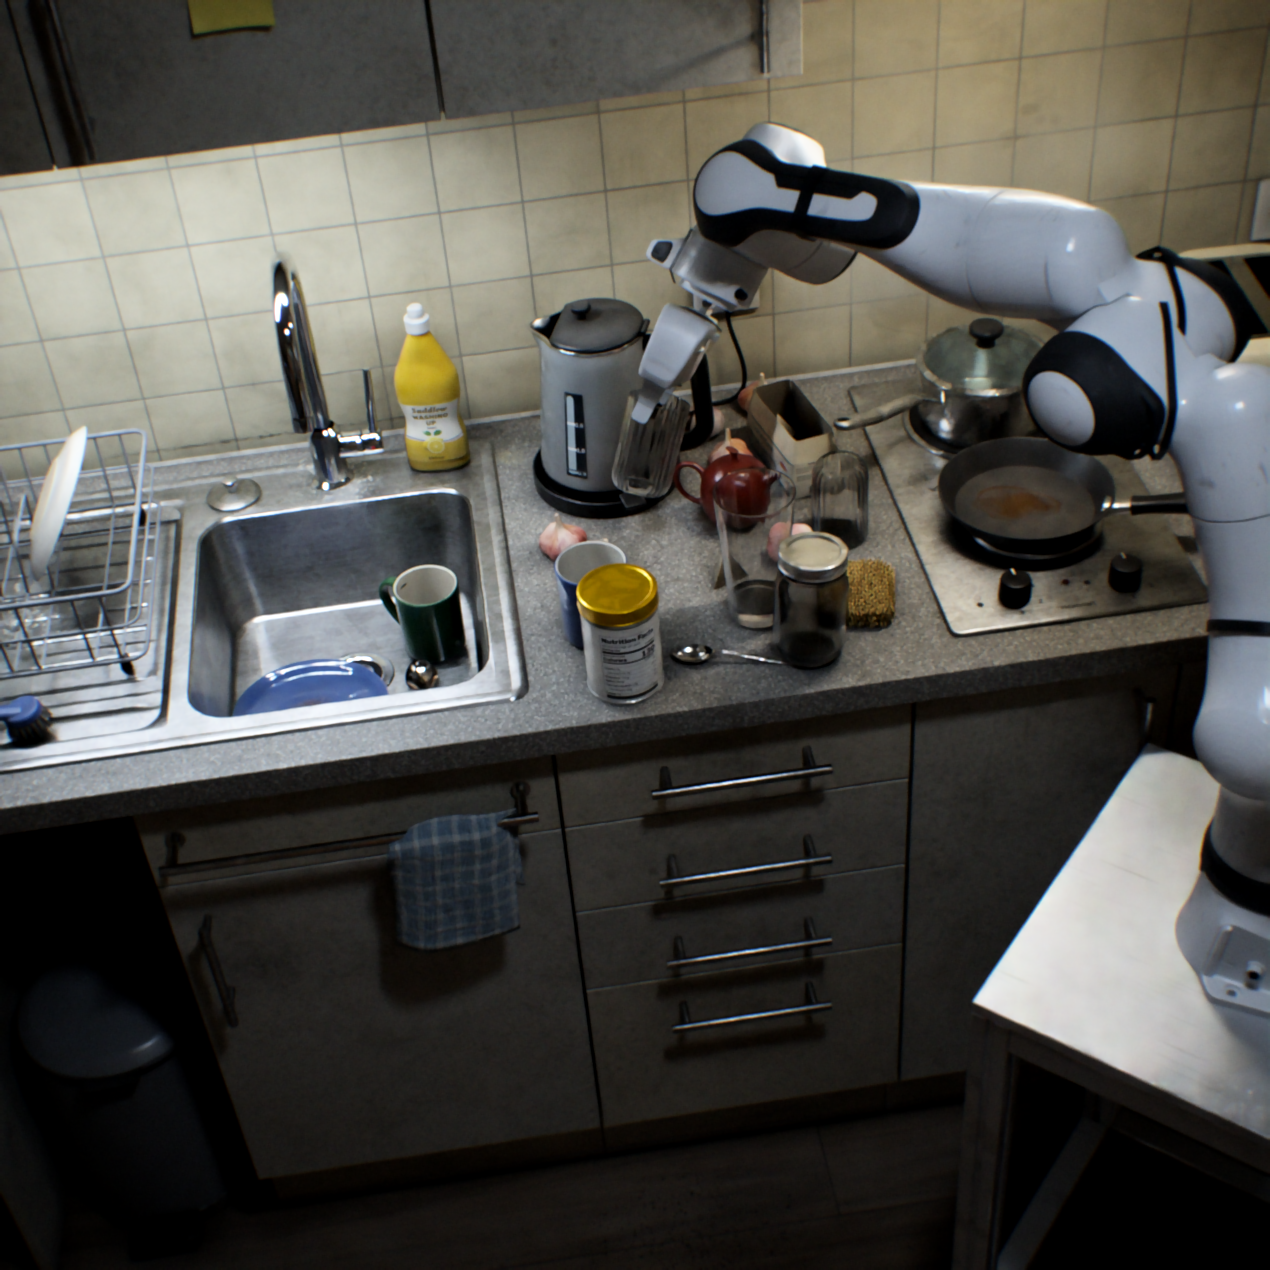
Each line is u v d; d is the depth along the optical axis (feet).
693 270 6.114
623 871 7.073
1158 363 4.917
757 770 6.816
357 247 7.323
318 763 6.380
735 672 6.564
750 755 6.763
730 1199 8.346
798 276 5.951
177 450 7.815
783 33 5.946
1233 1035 5.721
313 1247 8.327
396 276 7.425
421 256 7.383
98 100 5.805
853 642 6.636
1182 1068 5.644
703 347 6.515
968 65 7.157
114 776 6.407
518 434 7.816
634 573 6.365
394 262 7.385
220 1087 8.211
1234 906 5.692
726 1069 7.948
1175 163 7.541
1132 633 6.555
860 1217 8.226
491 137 7.099
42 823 6.395
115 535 7.512
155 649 6.937
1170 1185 8.226
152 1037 7.758
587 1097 7.951
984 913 7.501
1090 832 6.405
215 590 7.517
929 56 7.113
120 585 7.245
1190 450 4.939
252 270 7.329
